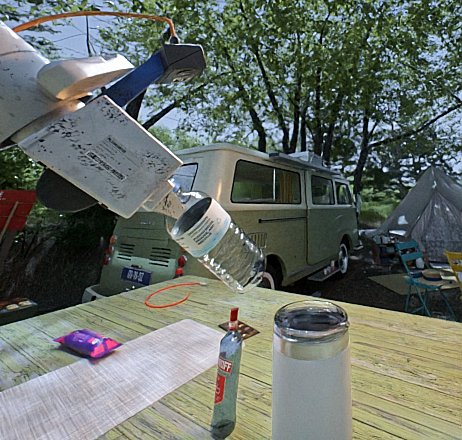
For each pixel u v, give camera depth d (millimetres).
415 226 5703
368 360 526
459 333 632
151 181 194
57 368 513
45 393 441
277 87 9707
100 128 178
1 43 175
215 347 581
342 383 260
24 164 6059
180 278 1174
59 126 162
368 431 359
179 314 770
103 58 211
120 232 2502
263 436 353
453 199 6016
